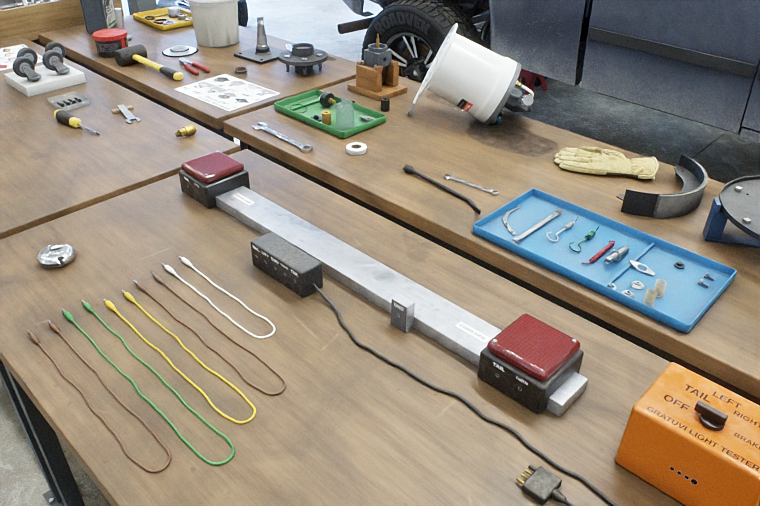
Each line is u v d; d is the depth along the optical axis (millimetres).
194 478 839
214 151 1667
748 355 1047
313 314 1124
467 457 874
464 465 863
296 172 1738
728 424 782
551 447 889
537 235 1342
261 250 1196
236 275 1216
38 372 995
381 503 813
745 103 2493
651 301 1161
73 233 1332
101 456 865
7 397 2095
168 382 983
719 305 1158
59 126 1797
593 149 1651
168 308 1132
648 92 2759
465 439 900
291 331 1086
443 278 1217
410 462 866
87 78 2134
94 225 1359
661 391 828
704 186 1427
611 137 3920
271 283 1197
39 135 1745
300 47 2187
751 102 2474
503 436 905
